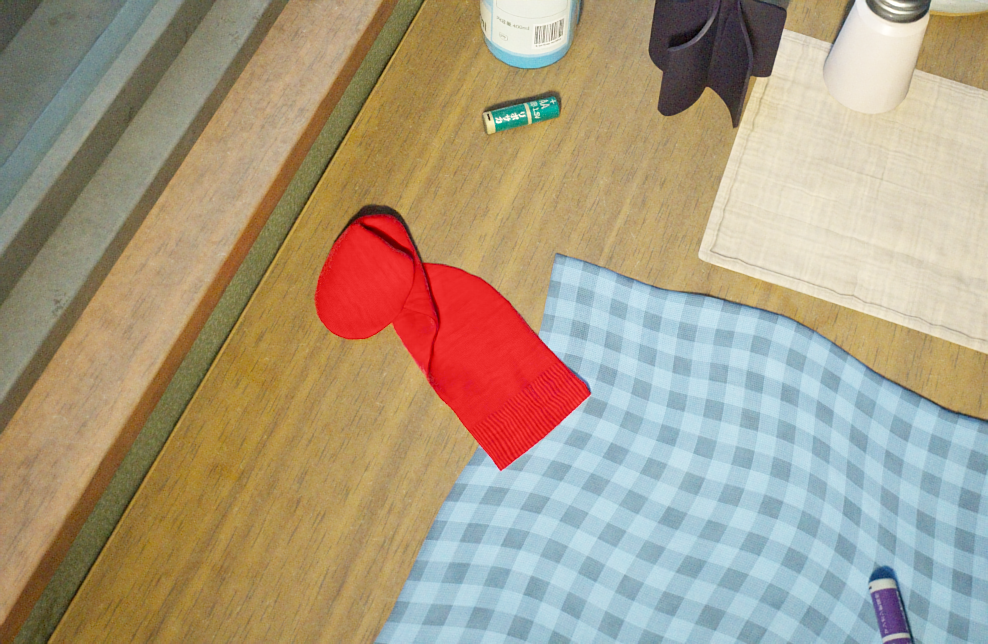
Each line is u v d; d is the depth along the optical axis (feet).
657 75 3.254
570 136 3.149
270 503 2.659
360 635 2.535
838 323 2.919
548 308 2.905
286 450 2.717
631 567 2.619
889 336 2.908
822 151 3.151
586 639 2.545
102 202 2.333
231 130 2.496
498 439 2.736
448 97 3.194
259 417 2.752
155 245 2.362
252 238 2.443
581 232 3.012
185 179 2.436
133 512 2.641
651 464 2.722
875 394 2.825
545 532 2.645
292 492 2.672
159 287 2.320
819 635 2.568
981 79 3.288
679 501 2.691
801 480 2.726
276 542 2.620
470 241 2.988
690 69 3.070
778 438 2.771
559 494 2.688
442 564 2.606
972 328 2.923
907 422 2.796
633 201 3.061
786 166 3.124
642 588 2.599
